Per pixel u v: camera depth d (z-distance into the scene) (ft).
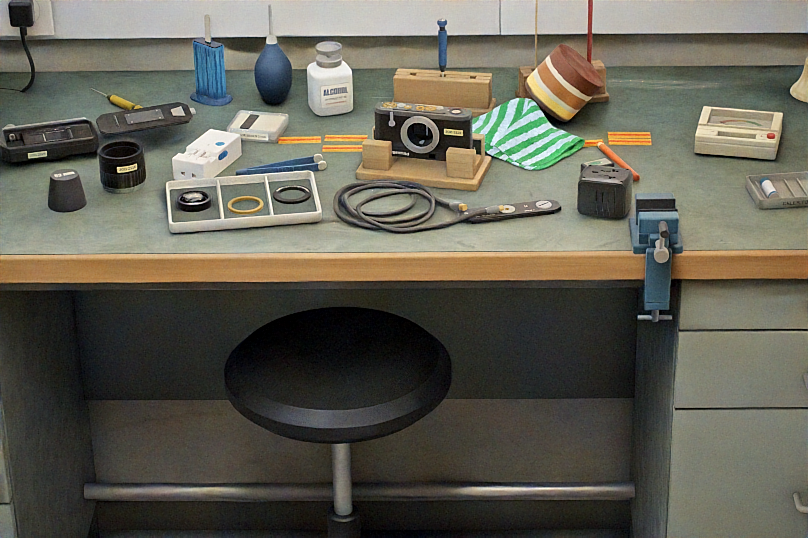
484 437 11.568
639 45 10.455
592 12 9.965
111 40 10.504
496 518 11.817
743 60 10.481
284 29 10.291
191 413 11.535
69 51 10.536
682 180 9.338
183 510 11.838
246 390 9.742
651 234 8.694
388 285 9.005
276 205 9.153
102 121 9.751
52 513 10.390
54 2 10.249
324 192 9.297
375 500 11.781
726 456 9.263
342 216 9.039
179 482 11.753
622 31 10.258
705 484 9.335
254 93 10.284
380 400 9.614
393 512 11.812
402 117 9.310
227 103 10.169
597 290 10.893
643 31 10.255
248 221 8.982
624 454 11.601
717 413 9.158
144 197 9.286
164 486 11.235
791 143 9.661
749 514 9.406
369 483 11.220
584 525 11.827
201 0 10.229
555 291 10.901
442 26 9.868
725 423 9.182
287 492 11.208
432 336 10.156
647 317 8.885
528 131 9.669
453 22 10.255
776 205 9.060
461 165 9.274
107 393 11.255
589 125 9.877
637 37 10.435
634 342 11.035
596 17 10.226
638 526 10.970
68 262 8.792
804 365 9.034
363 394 9.663
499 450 11.606
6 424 9.358
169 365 11.163
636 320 10.973
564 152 9.598
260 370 9.869
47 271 8.814
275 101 10.150
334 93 9.974
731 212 9.051
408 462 11.656
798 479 9.312
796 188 9.217
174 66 10.563
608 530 11.825
